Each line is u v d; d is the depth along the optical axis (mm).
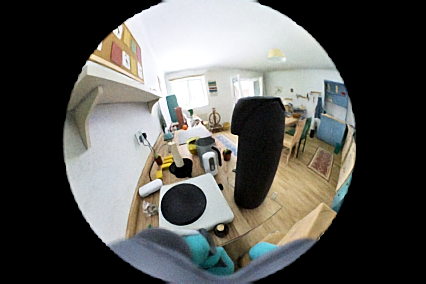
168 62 1641
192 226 183
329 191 509
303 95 2085
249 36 863
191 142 645
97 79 67
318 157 1185
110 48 125
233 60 2130
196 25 611
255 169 166
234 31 775
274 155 145
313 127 1930
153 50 933
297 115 1439
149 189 334
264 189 186
